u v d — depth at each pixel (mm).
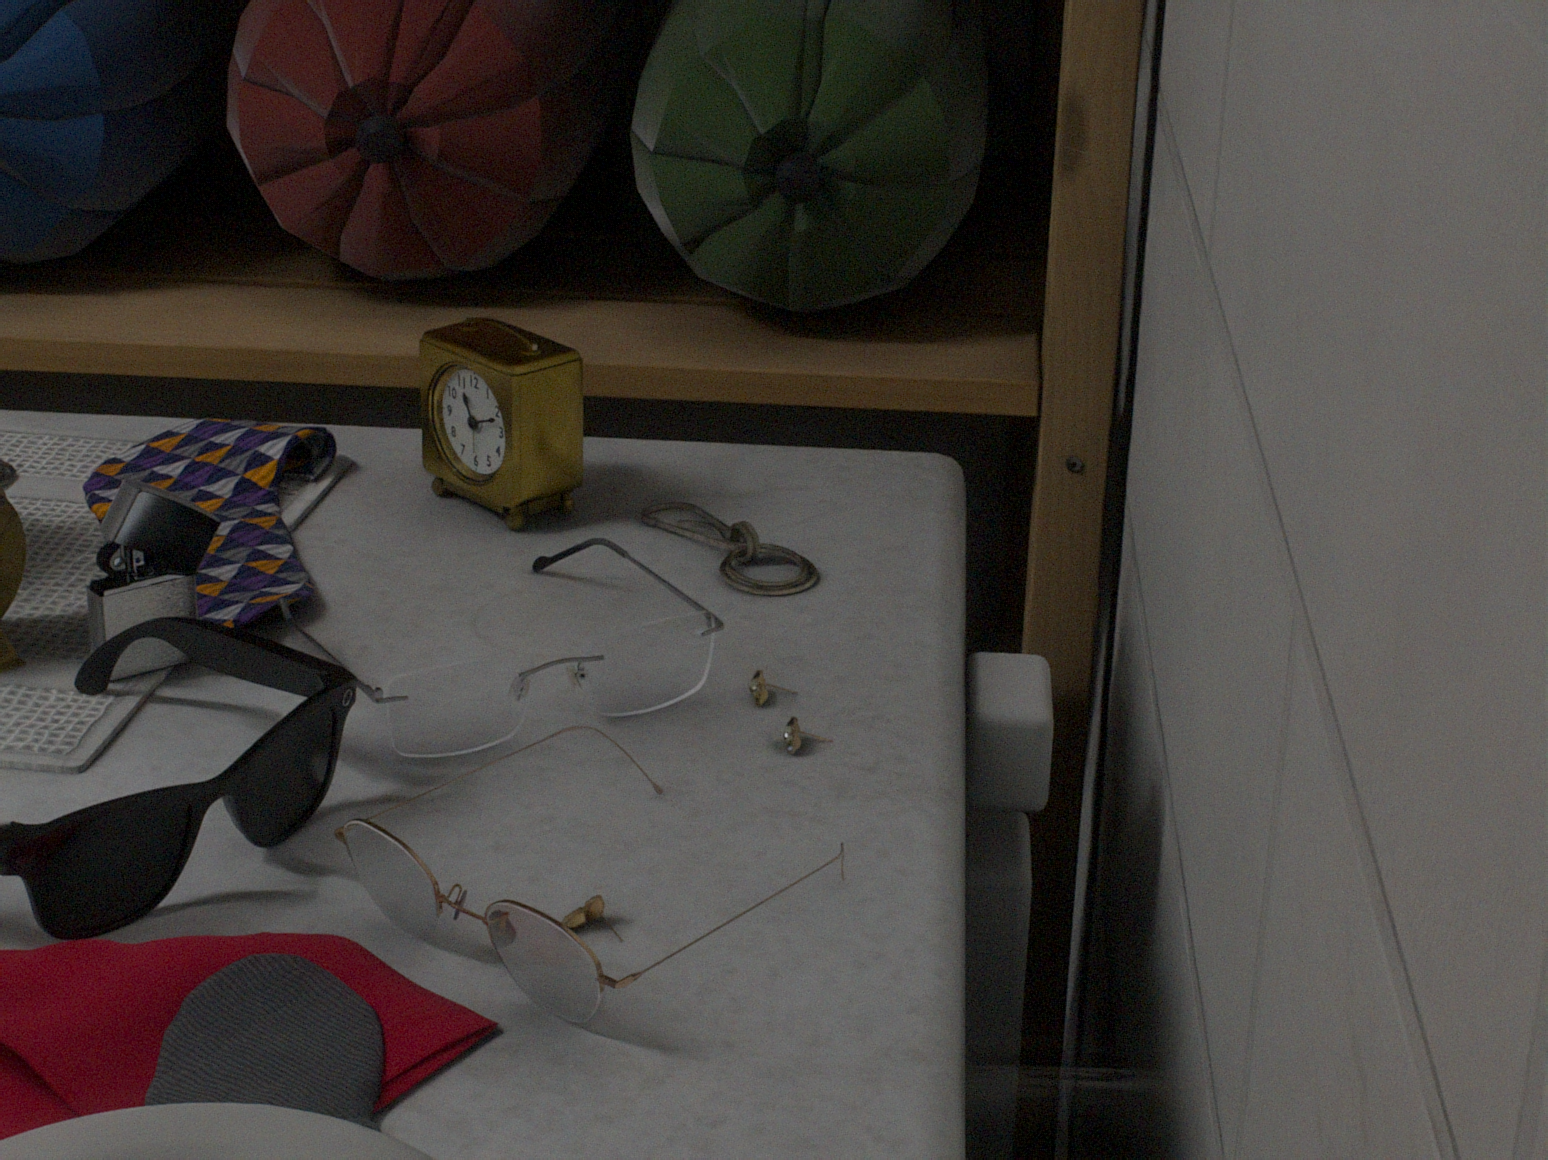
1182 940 987
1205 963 911
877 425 1807
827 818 936
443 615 1082
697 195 1329
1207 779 931
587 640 1063
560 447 1154
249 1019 798
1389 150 624
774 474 1231
